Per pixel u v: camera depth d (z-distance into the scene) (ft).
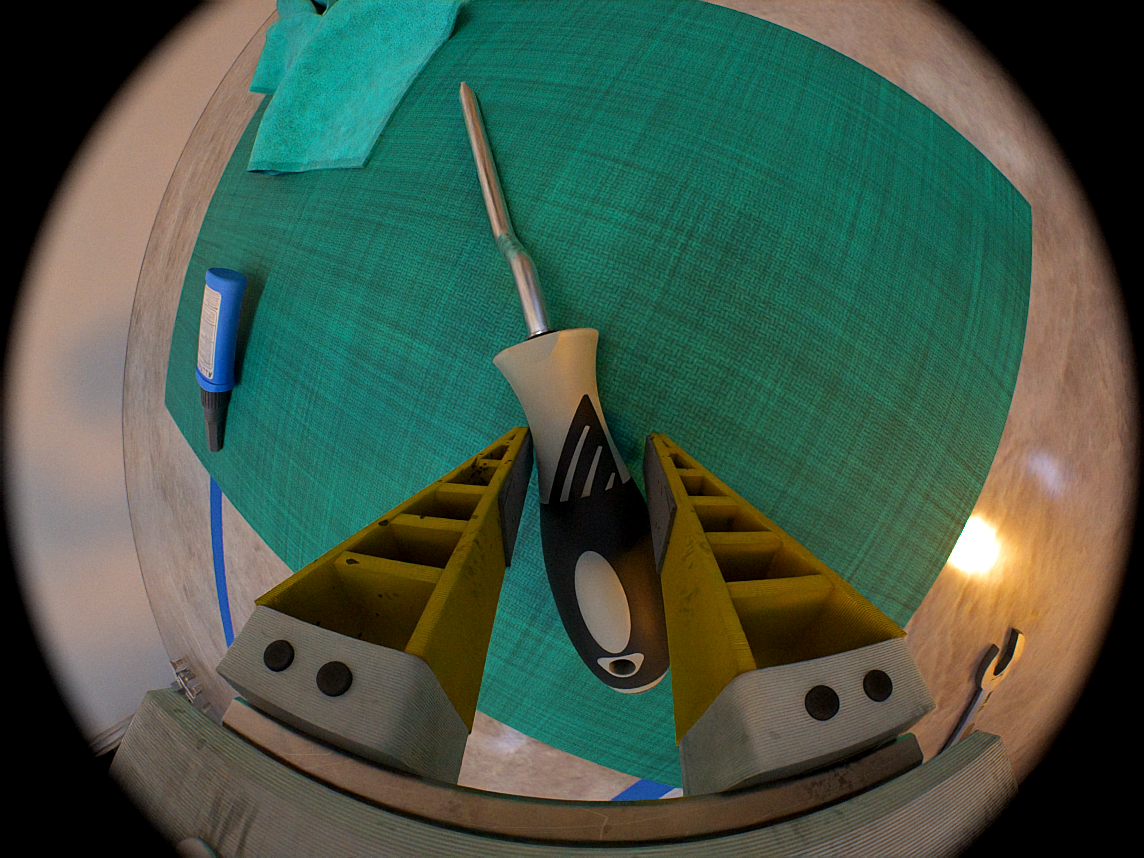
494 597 0.219
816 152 0.277
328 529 0.477
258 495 0.517
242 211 0.468
